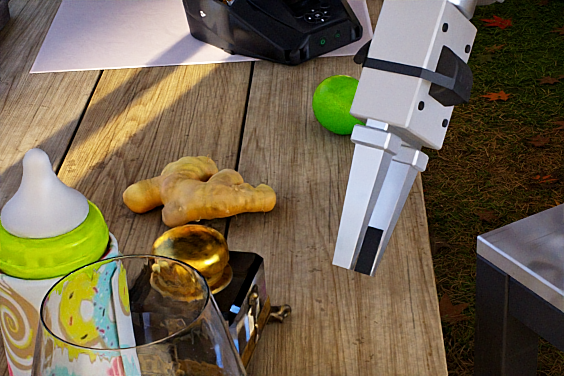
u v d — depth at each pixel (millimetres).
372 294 858
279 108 1154
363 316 834
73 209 636
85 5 1454
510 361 897
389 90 747
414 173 795
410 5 752
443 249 2335
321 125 1114
